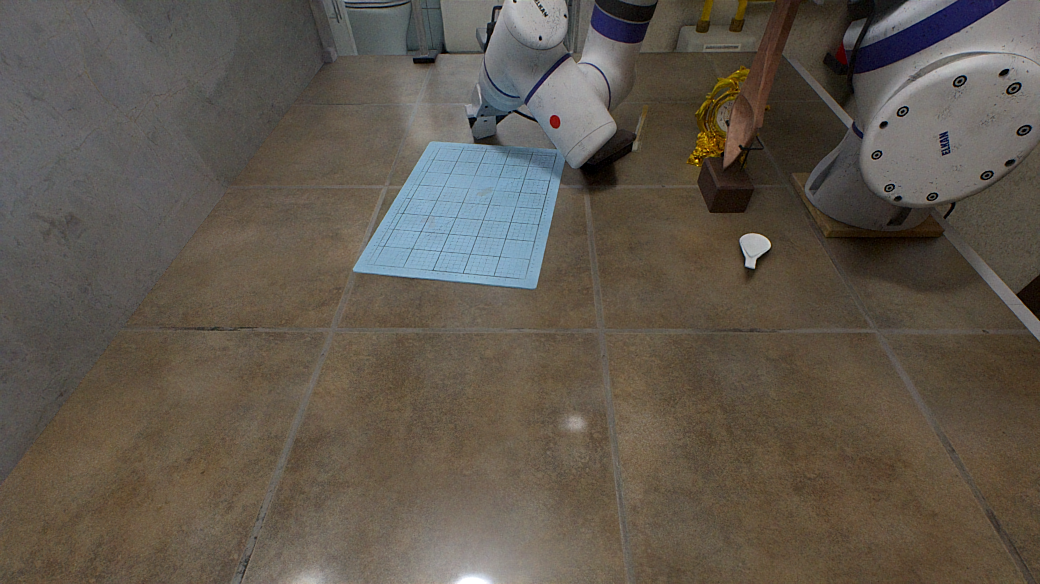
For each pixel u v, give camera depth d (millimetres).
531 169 876
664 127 979
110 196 618
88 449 519
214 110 816
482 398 554
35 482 495
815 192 774
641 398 551
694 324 625
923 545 442
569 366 583
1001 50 434
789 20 586
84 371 584
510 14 632
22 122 511
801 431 520
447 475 493
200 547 450
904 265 694
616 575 429
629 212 789
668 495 476
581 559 438
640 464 498
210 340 619
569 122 722
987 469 489
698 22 1412
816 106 1032
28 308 519
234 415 544
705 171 801
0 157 490
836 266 694
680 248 726
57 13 548
